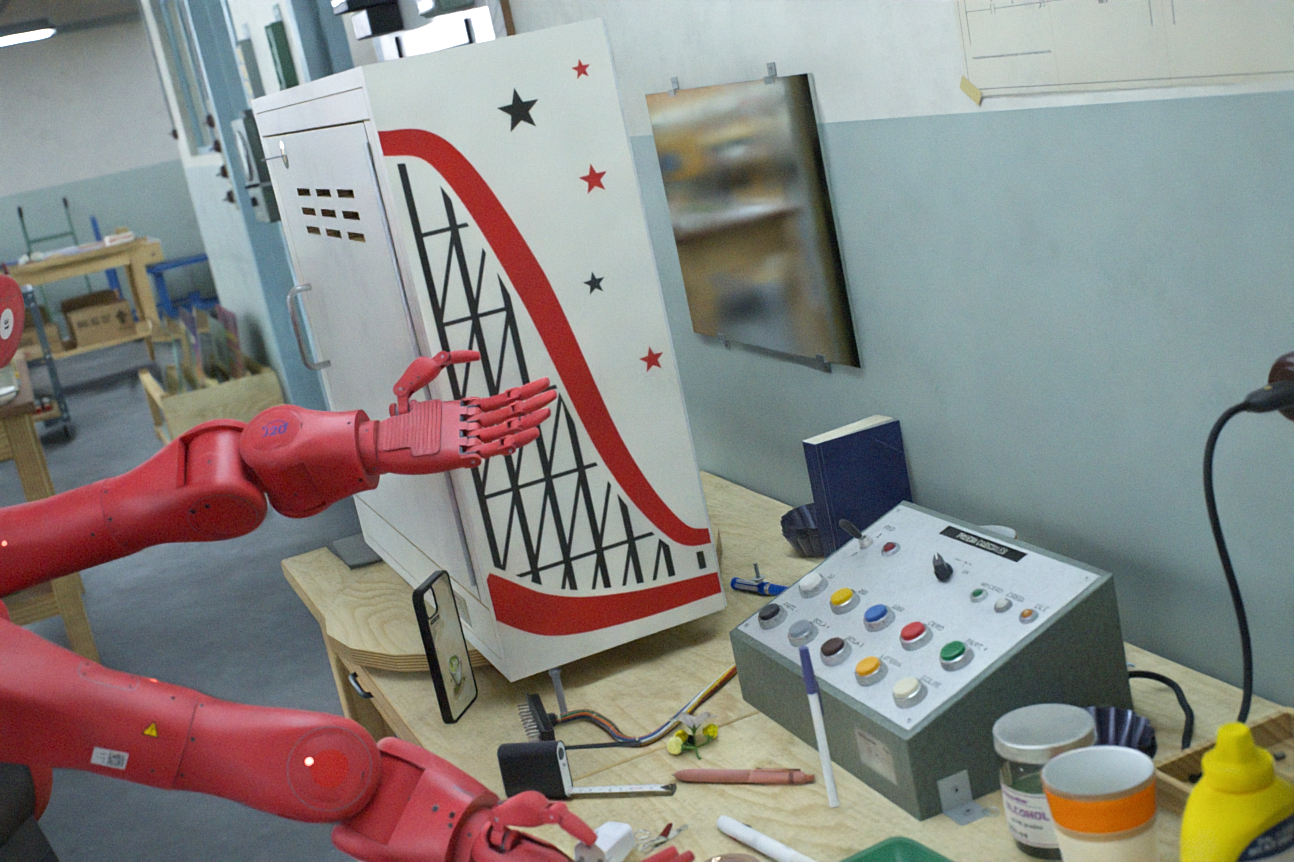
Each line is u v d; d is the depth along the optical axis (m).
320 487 1.546
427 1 2.828
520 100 1.623
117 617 4.962
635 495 1.728
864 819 1.338
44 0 12.009
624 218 1.681
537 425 1.676
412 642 1.897
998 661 1.327
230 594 4.953
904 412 1.880
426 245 1.608
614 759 1.550
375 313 1.830
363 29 3.319
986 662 1.332
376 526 2.234
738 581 1.931
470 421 1.546
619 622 1.741
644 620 1.752
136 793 3.573
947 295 1.721
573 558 1.711
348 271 1.910
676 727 1.593
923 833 1.296
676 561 1.757
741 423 2.340
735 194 2.128
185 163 7.922
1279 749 1.299
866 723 1.360
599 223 1.672
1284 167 1.224
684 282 2.376
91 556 1.565
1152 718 1.407
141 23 12.281
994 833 1.274
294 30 4.490
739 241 2.157
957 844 1.269
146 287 9.937
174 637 4.641
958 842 1.272
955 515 1.836
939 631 1.410
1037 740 1.199
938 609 1.442
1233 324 1.323
